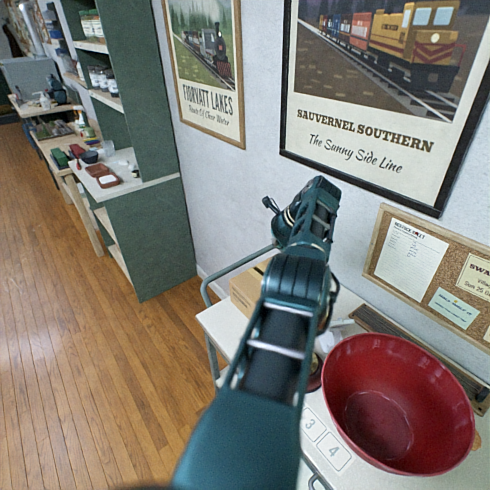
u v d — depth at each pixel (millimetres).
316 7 773
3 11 5869
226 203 1585
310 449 669
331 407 683
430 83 638
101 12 1304
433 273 794
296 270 390
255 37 984
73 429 1525
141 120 1608
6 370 1798
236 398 250
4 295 2295
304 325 346
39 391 1689
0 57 6316
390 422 701
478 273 704
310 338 307
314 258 450
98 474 1371
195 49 1266
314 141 947
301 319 347
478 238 684
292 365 298
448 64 601
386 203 832
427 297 837
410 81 666
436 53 609
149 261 2058
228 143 1351
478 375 815
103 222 2185
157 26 1452
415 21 617
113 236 2039
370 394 754
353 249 999
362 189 881
